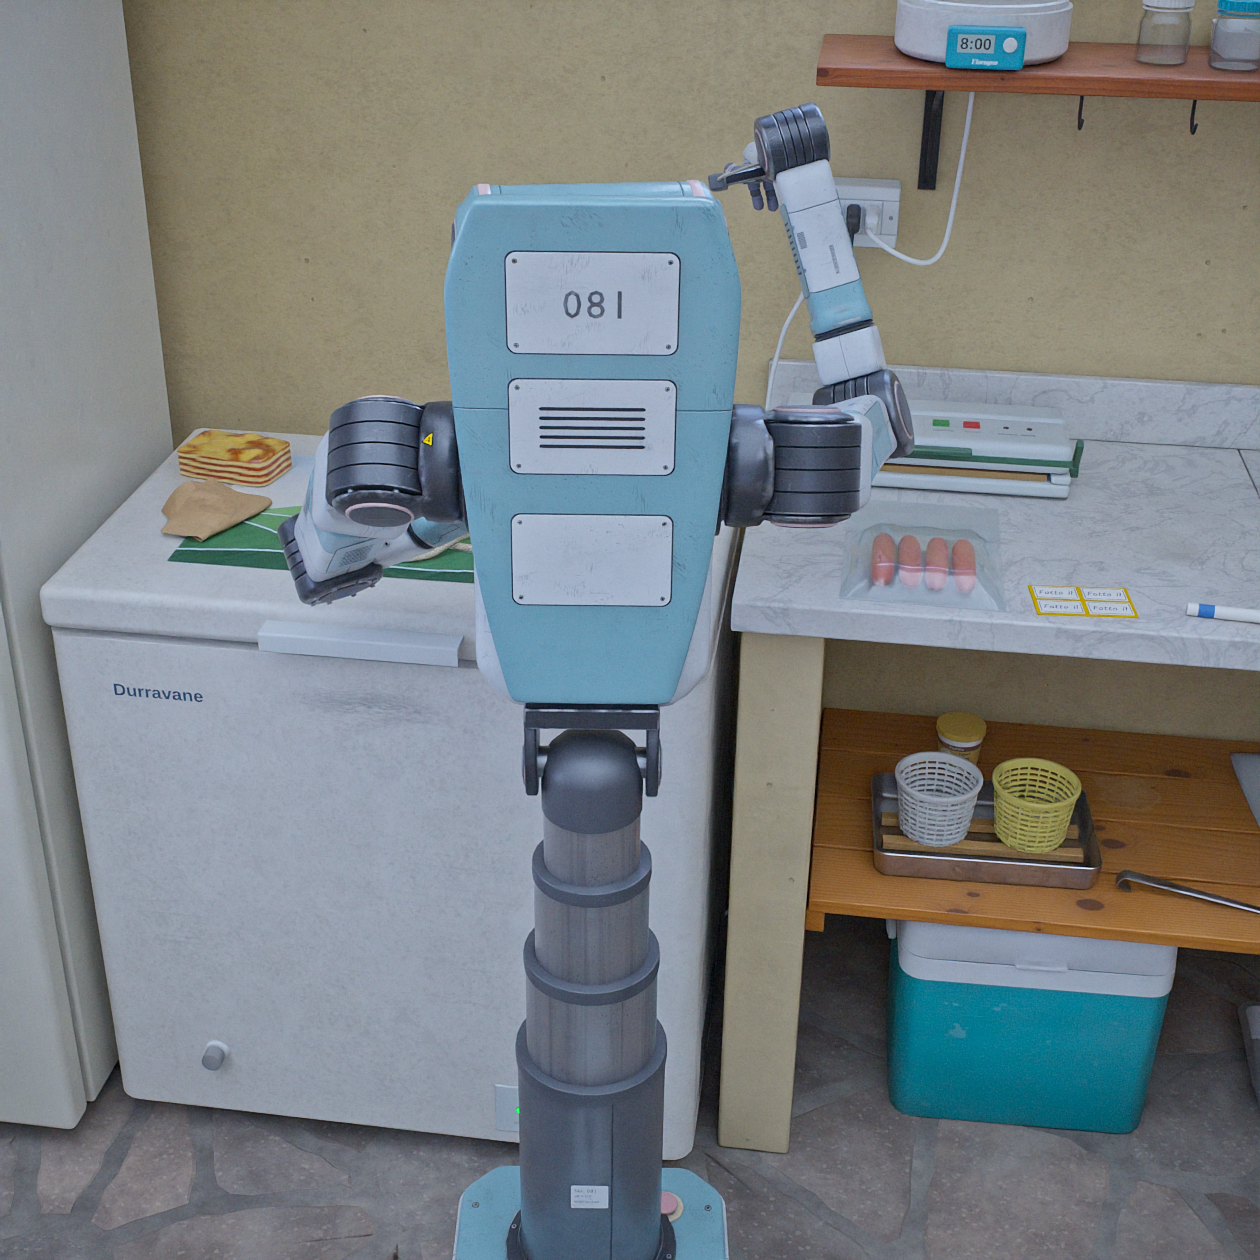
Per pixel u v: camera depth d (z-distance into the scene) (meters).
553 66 2.365
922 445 2.259
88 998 2.422
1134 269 2.373
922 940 2.362
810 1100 2.539
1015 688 2.687
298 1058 2.387
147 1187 2.378
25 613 2.148
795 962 2.286
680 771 2.086
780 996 2.314
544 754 1.699
